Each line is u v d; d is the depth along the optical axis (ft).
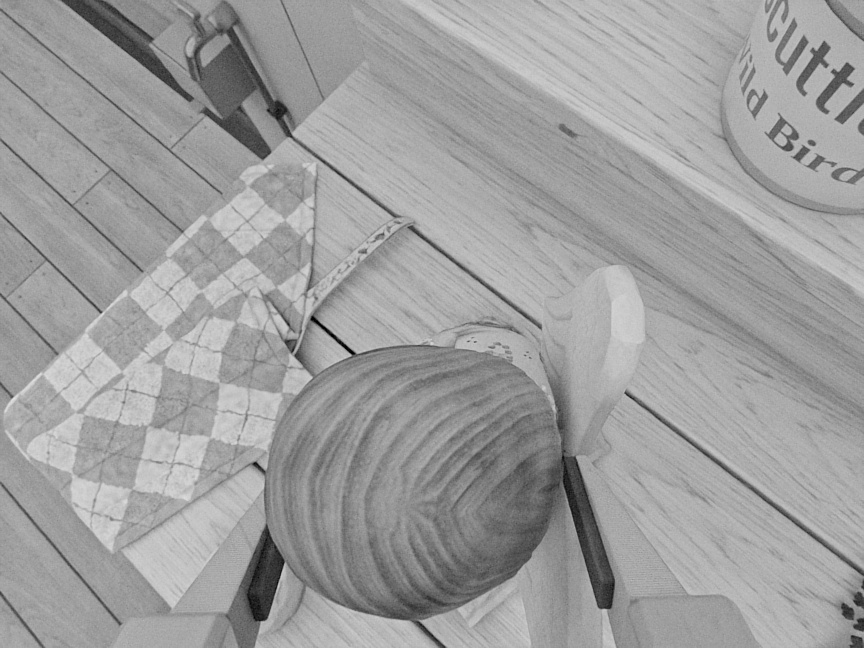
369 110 1.930
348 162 1.877
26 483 4.493
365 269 1.762
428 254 1.762
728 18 0.763
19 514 4.426
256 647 1.475
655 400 1.587
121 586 4.221
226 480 1.604
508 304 1.753
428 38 0.843
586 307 0.447
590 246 1.733
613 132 0.727
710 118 0.721
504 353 0.463
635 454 1.549
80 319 4.871
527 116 1.516
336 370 0.263
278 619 1.408
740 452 1.532
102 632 4.138
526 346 0.484
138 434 1.587
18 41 5.821
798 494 1.492
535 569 0.509
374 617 1.476
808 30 0.505
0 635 4.179
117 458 1.574
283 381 1.613
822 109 0.538
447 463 0.229
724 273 1.464
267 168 1.875
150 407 1.612
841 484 1.492
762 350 1.607
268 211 1.828
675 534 1.484
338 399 0.246
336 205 1.833
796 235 0.668
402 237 1.785
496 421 0.253
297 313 1.678
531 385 0.320
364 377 0.250
